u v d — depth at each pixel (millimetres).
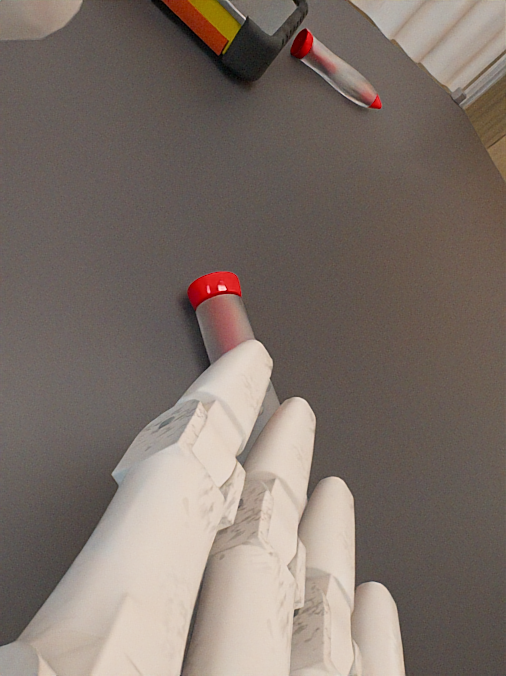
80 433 141
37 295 154
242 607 57
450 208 503
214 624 56
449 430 278
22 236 161
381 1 697
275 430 95
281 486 83
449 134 677
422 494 232
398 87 617
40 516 124
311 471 193
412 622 188
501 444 312
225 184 254
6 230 158
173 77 273
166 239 204
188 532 50
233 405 76
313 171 333
